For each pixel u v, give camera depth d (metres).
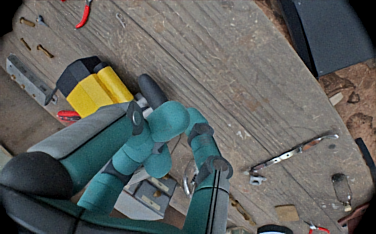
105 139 0.060
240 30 0.306
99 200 0.091
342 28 0.670
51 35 0.433
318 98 0.332
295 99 0.348
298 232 0.645
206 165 0.099
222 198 0.085
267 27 0.290
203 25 0.320
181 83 0.407
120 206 0.602
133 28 0.362
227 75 0.363
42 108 0.680
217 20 0.308
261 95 0.366
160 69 0.402
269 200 0.569
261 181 0.524
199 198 0.084
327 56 0.763
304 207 0.540
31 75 0.537
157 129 0.098
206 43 0.338
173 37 0.349
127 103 0.081
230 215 0.701
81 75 0.361
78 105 0.389
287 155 0.430
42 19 0.404
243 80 0.359
